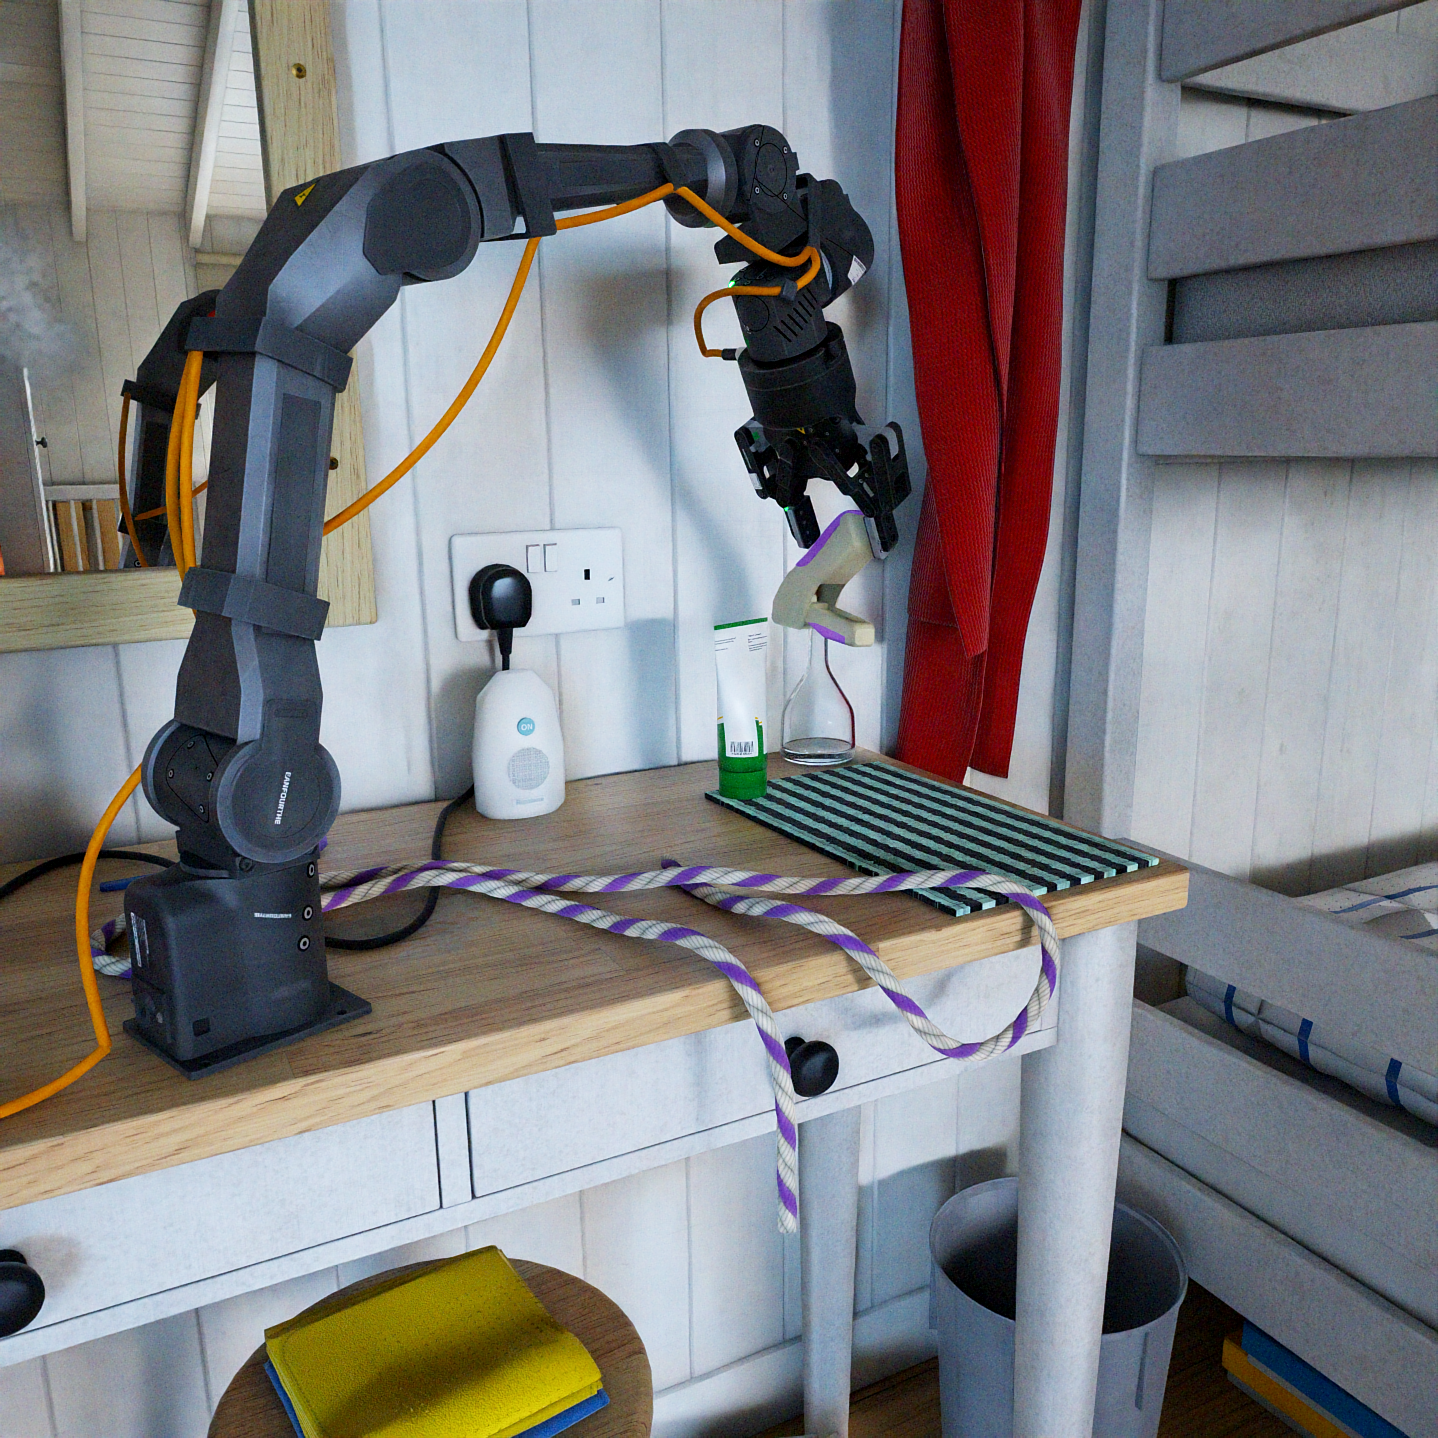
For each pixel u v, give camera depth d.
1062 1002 0.848
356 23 0.878
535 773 0.949
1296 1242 1.174
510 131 0.941
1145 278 1.159
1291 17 0.998
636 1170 0.712
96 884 0.824
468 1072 0.605
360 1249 0.641
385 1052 0.591
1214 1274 1.231
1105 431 1.210
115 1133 0.532
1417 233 0.929
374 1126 0.629
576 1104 0.682
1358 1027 1.054
